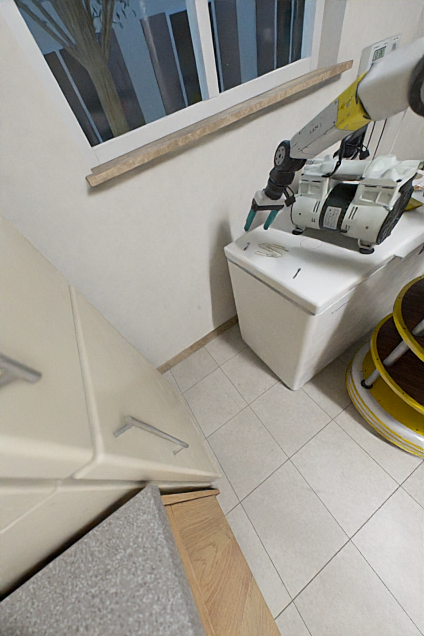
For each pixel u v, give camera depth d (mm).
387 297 1057
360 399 1016
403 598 739
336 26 847
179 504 557
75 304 570
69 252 793
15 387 229
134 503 382
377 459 983
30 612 327
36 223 693
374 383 1012
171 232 961
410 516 851
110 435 344
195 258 1119
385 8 879
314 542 871
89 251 827
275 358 1177
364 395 998
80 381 358
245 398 1310
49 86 606
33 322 334
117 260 906
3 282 324
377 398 970
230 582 560
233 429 1216
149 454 435
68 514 340
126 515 374
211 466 940
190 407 1361
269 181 658
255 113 851
